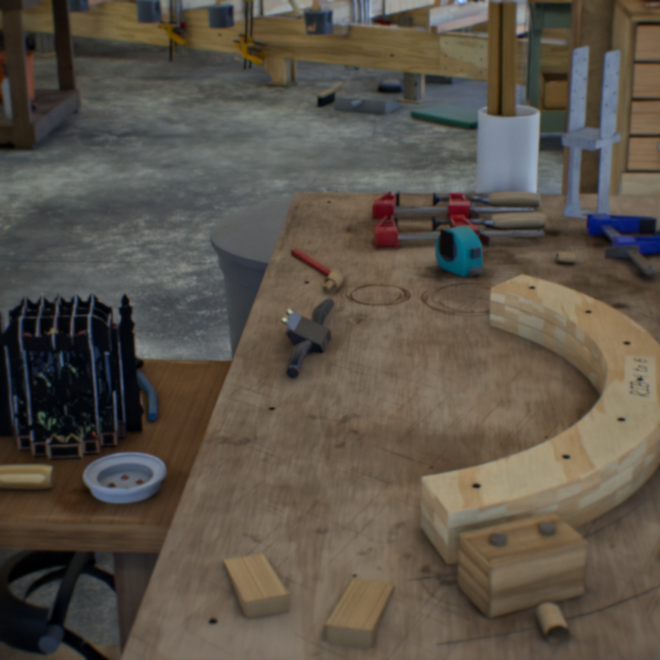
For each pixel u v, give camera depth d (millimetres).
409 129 6871
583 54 2252
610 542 1289
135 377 1741
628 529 1312
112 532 1540
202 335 4176
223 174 6055
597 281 2005
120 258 4918
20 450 1716
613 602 1191
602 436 1378
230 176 6019
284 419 1561
